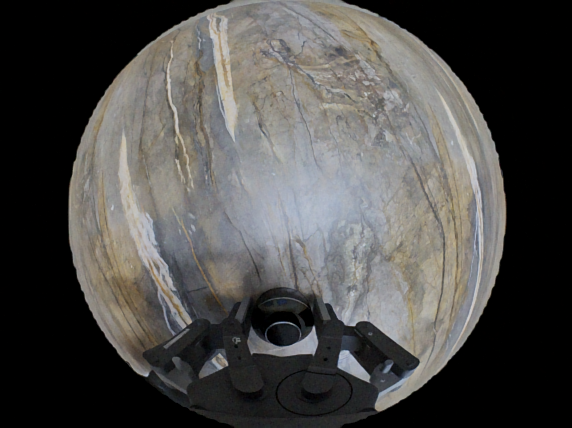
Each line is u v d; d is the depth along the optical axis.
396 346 0.069
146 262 0.146
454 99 0.151
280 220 0.149
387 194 0.152
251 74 0.142
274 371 0.063
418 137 0.151
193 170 0.145
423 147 0.151
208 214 0.147
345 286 0.154
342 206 0.150
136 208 0.143
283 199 0.148
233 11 0.132
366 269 0.154
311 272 0.152
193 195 0.146
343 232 0.151
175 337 0.074
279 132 0.146
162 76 0.137
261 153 0.146
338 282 0.153
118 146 0.138
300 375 0.060
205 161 0.145
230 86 0.142
